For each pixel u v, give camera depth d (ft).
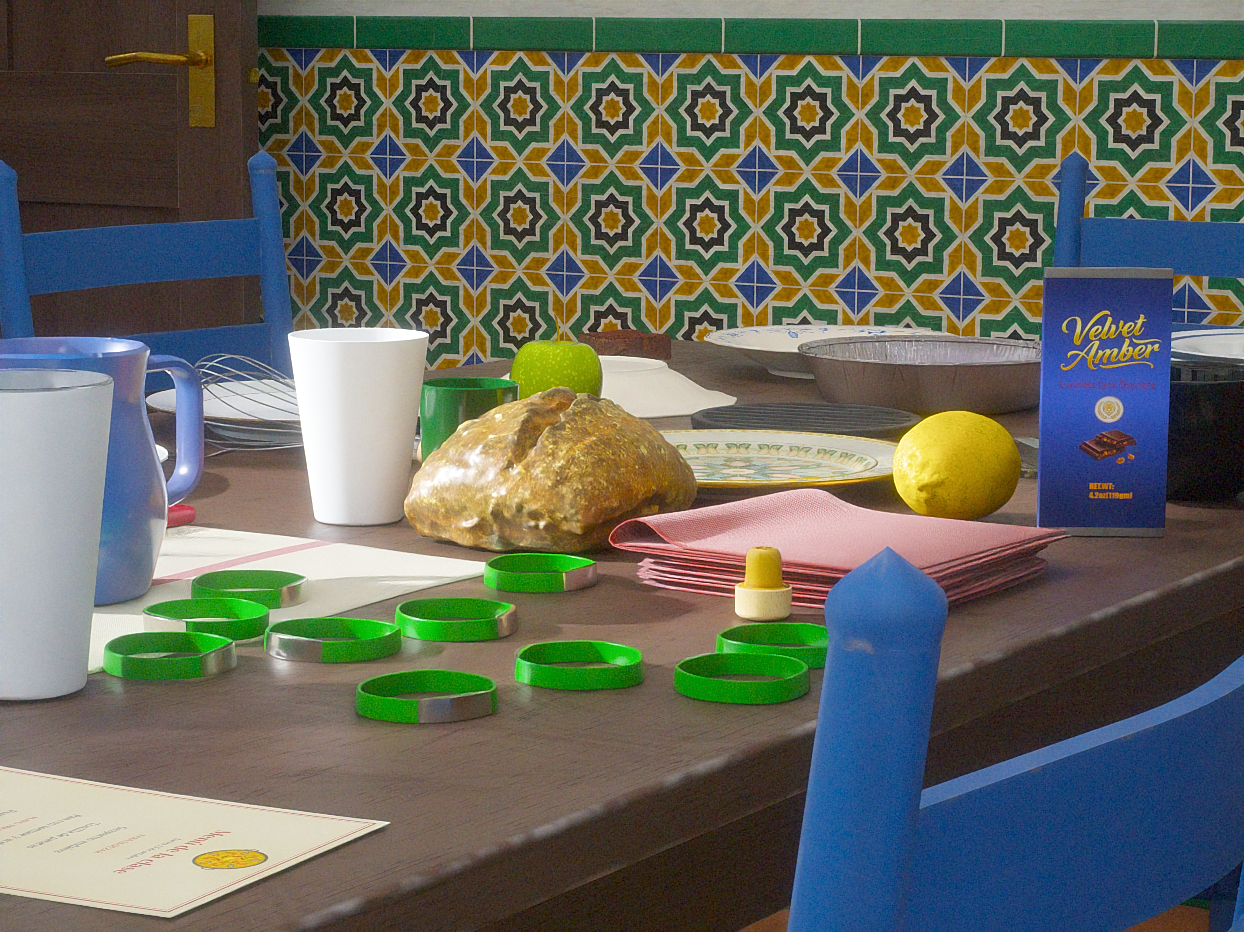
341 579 5.731
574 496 5.943
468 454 6.059
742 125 13.011
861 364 8.256
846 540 5.753
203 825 3.960
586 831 4.058
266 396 8.140
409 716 4.556
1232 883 8.909
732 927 4.803
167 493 5.553
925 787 5.352
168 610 5.296
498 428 6.088
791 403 8.037
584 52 13.397
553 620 5.363
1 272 9.107
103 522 5.379
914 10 12.551
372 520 6.354
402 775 4.243
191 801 4.085
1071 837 2.693
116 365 5.397
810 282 12.921
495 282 13.794
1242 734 2.991
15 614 4.629
